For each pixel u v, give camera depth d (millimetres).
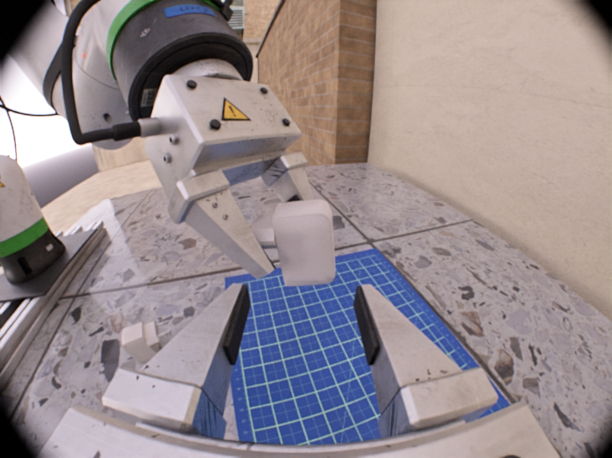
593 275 308
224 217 102
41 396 131
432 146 793
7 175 187
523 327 258
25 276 231
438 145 762
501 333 257
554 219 402
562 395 154
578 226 340
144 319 273
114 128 77
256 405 194
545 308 281
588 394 141
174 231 496
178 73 96
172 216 102
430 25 582
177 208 95
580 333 220
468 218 585
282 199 163
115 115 162
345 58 918
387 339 63
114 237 466
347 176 867
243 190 726
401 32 727
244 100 116
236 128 103
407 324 69
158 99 89
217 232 104
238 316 75
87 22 85
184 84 87
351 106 1072
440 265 402
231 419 179
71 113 58
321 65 1104
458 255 429
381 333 66
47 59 100
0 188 176
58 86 117
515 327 261
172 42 80
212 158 102
